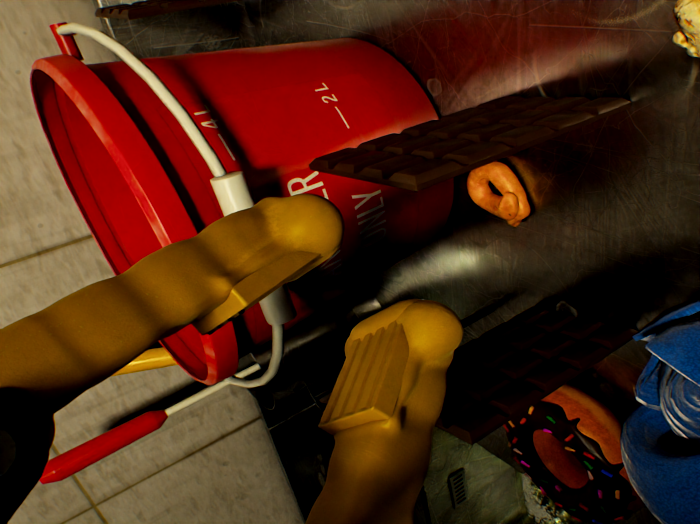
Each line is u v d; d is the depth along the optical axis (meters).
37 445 0.086
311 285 0.319
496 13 0.283
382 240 0.342
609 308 0.314
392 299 0.505
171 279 0.116
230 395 0.641
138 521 0.629
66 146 0.403
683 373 0.226
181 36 0.472
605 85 0.256
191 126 0.245
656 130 0.247
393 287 0.493
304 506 0.748
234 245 0.130
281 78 0.310
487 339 0.337
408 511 0.123
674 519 0.247
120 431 0.481
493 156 0.213
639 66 0.240
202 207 0.263
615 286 0.304
